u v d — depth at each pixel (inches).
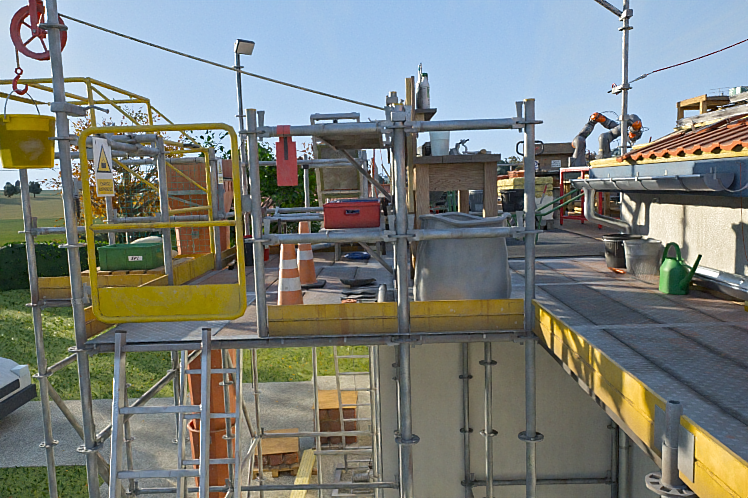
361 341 116.15
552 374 220.37
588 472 224.25
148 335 121.13
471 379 221.11
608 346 102.53
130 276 166.51
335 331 116.92
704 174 123.16
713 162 131.56
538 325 109.71
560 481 221.50
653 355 96.63
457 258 118.06
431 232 113.69
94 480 120.44
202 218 212.95
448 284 118.77
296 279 122.25
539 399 221.50
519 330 115.29
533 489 118.86
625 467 209.47
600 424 222.14
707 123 187.04
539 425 222.59
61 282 167.04
